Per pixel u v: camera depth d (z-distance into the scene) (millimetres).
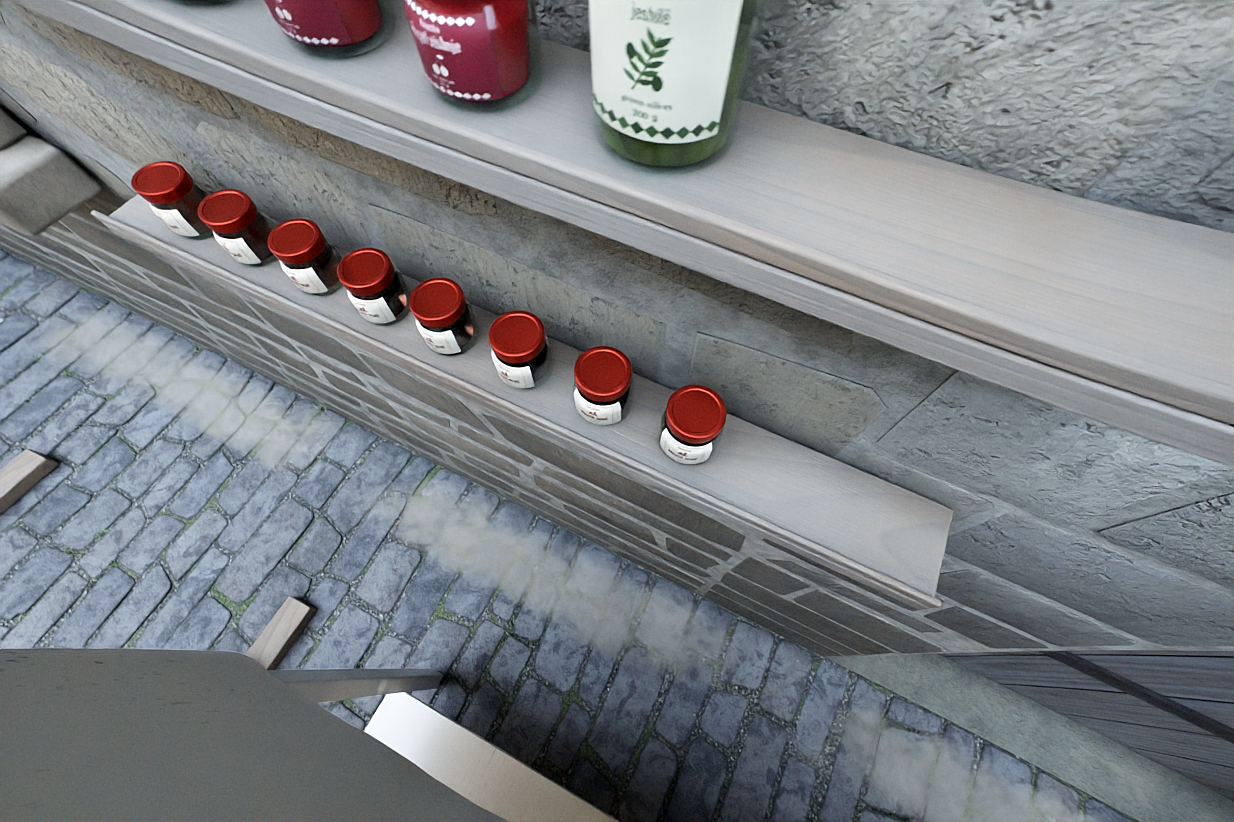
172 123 558
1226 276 207
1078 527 424
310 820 380
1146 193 222
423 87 259
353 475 1541
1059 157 222
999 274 209
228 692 522
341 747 517
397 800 480
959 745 1253
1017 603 580
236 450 1574
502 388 527
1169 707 938
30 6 306
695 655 1337
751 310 387
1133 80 195
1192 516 357
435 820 484
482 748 1049
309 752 473
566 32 273
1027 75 205
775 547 795
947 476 442
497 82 236
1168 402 182
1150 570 428
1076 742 1257
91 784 314
